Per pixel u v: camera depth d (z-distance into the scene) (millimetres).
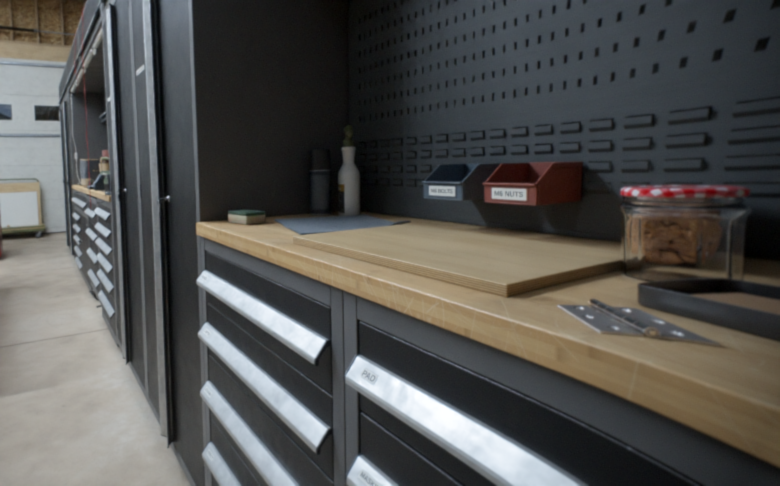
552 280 552
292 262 811
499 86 1024
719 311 434
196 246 1338
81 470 1706
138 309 2163
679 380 341
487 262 624
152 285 1876
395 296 582
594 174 862
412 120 1259
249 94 1344
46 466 1738
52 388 2354
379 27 1357
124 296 2376
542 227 955
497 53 1024
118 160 2327
